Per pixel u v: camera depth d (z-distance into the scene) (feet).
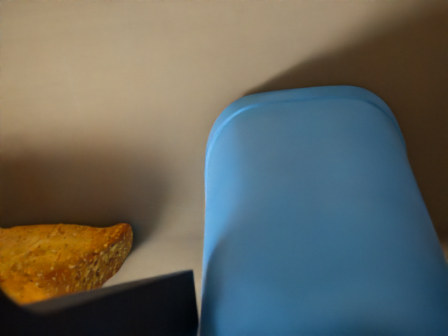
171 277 0.336
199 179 0.593
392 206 0.354
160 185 0.598
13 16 0.561
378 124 0.485
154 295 0.307
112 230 0.592
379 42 0.542
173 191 0.599
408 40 0.540
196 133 0.579
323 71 0.553
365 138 0.443
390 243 0.312
